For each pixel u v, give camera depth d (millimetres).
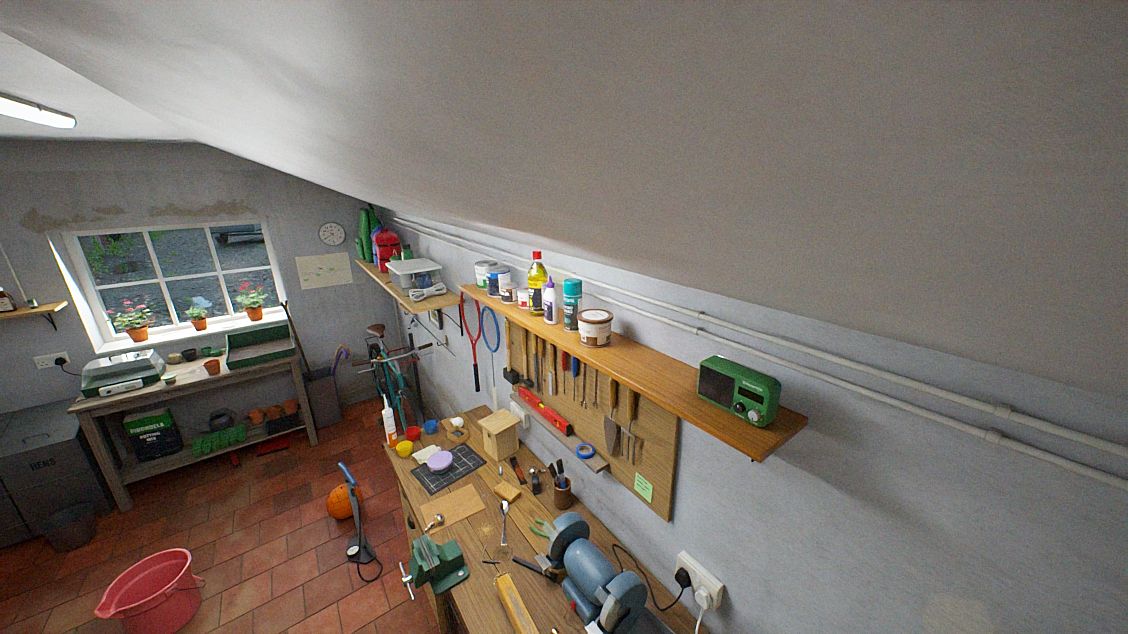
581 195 411
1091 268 194
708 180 249
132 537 2594
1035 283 236
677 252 565
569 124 236
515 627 1224
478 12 156
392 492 2930
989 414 633
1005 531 646
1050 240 180
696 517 1201
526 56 176
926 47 103
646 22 130
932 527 724
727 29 121
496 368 2251
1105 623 578
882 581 812
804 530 928
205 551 2489
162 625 1995
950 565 712
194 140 2698
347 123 454
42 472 2514
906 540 761
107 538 2589
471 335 2376
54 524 2535
